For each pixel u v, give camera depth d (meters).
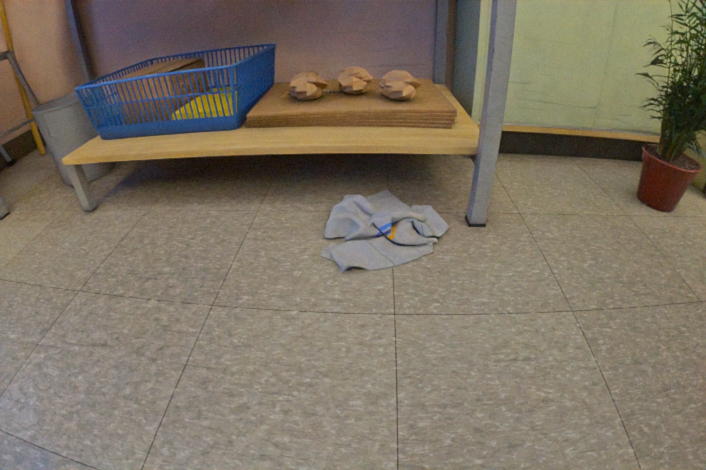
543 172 0.960
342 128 0.804
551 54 0.862
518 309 0.551
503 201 0.835
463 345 0.503
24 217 0.888
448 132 0.764
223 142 0.774
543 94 0.927
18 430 0.372
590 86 0.892
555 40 0.839
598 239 0.688
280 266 0.676
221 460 0.373
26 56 1.240
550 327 0.512
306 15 1.132
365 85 0.874
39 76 1.293
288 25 1.155
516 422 0.392
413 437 0.393
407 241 0.694
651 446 0.325
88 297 0.610
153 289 0.629
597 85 0.886
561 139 1.024
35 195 1.010
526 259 0.653
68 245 0.758
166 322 0.561
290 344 0.523
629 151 1.010
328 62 1.218
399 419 0.414
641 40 0.804
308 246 0.724
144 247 0.742
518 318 0.535
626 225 0.723
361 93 0.915
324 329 0.546
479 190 0.705
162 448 0.381
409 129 0.785
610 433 0.354
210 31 1.179
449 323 0.540
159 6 1.131
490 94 0.598
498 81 0.583
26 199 0.990
